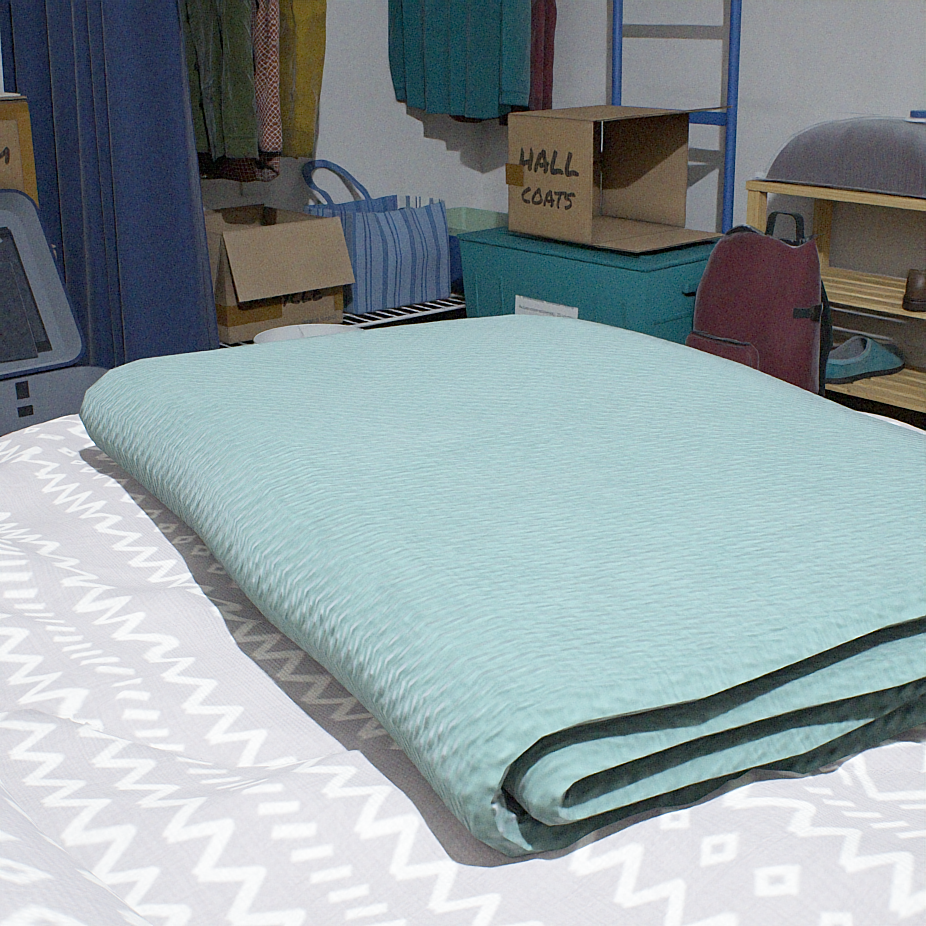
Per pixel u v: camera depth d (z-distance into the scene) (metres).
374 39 3.674
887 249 3.048
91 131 2.711
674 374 0.685
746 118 3.267
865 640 0.449
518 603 0.434
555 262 2.994
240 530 0.533
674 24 3.371
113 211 2.728
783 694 0.422
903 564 0.465
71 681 0.510
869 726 0.457
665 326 2.898
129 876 0.401
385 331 0.806
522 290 3.103
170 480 0.629
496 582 0.449
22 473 0.723
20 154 2.656
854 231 3.104
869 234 3.076
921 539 0.483
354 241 3.347
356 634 0.450
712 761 0.414
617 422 0.606
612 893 0.383
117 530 0.661
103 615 0.565
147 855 0.408
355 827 0.414
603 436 0.588
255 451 0.579
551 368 0.692
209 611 0.567
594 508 0.510
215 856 0.406
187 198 2.690
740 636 0.421
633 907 0.376
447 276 3.567
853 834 0.399
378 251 3.390
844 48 3.019
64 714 0.490
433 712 0.402
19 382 2.513
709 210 3.416
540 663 0.399
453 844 0.408
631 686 0.394
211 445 0.608
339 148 3.686
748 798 0.414
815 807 0.414
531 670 0.397
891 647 0.446
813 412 0.632
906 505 0.511
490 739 0.382
